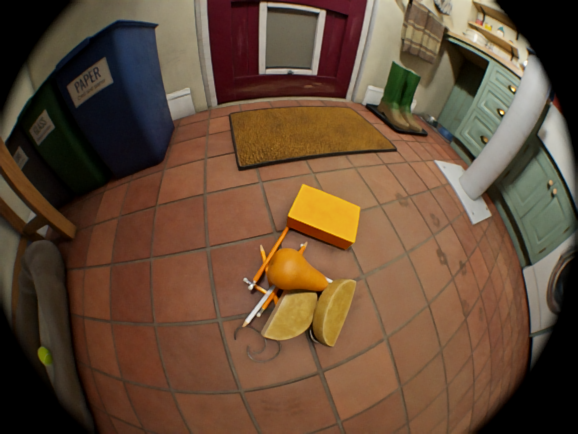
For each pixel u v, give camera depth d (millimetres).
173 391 158
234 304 291
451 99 876
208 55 517
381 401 156
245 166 481
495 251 348
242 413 154
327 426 134
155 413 99
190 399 155
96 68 136
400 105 812
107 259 294
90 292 227
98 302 222
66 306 149
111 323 206
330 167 518
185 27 346
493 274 290
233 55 581
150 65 316
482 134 504
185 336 239
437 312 264
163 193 429
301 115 698
